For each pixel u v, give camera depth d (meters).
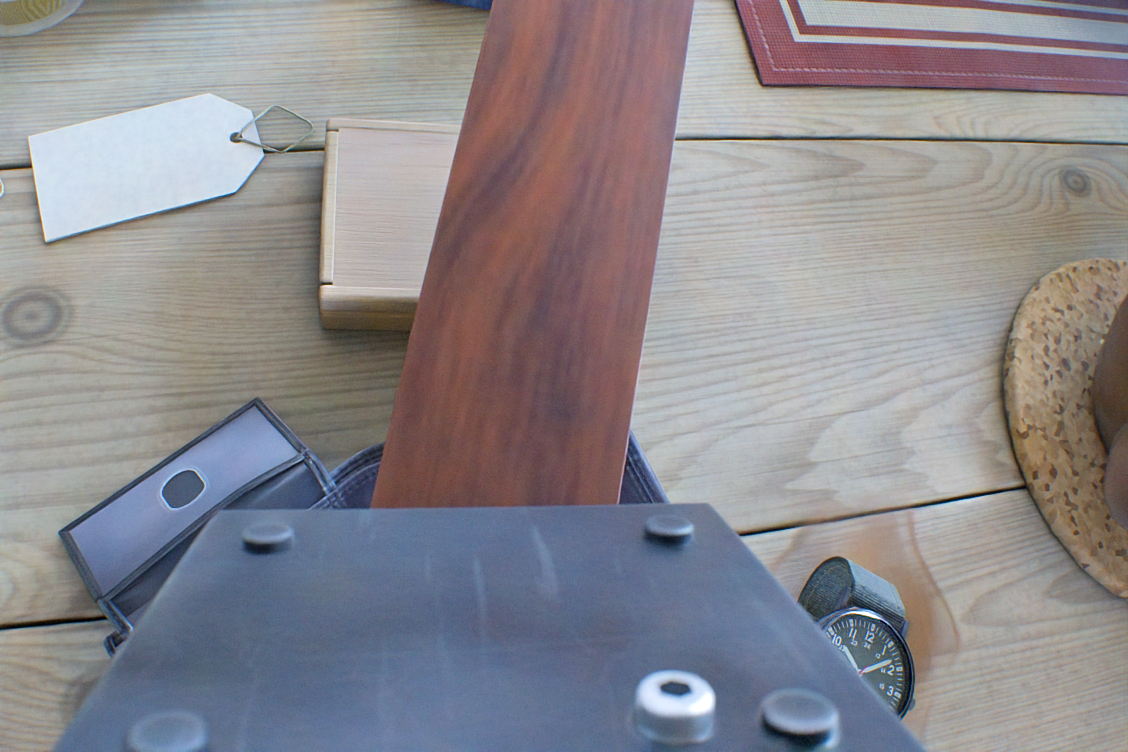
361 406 0.334
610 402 0.156
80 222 0.334
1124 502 0.314
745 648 0.083
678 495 0.347
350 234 0.328
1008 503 0.376
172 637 0.082
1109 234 0.447
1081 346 0.404
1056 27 0.495
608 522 0.117
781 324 0.384
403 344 0.346
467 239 0.161
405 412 0.151
